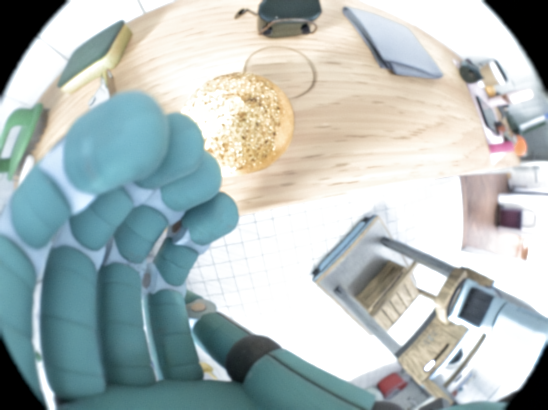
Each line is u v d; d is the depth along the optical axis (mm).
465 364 233
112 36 61
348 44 121
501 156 180
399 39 114
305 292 1152
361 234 983
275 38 113
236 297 1099
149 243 52
